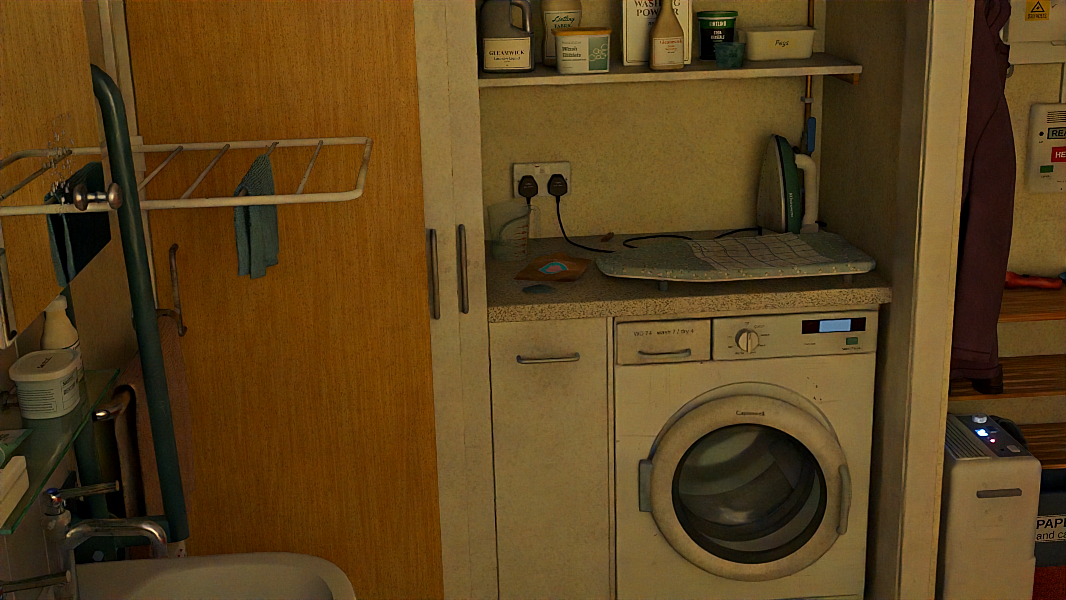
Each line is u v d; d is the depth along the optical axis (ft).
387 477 9.001
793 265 9.286
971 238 9.097
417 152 8.385
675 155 10.920
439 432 9.045
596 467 9.611
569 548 9.779
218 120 8.225
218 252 8.462
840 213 10.544
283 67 8.166
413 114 8.315
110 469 7.395
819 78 10.837
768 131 10.928
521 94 10.672
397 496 9.047
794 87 10.841
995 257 9.264
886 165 9.416
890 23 9.193
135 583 6.076
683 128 10.861
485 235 10.980
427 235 8.645
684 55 10.196
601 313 9.202
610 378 9.468
